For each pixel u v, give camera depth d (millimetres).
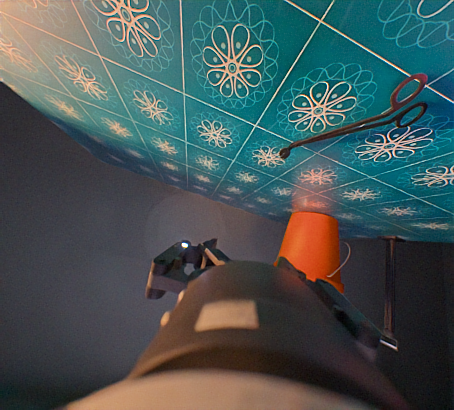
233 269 59
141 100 296
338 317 88
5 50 275
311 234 568
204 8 152
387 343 530
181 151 444
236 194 671
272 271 58
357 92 182
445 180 268
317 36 148
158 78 240
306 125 244
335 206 497
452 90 156
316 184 403
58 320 725
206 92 239
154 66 223
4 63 308
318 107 212
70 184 831
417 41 133
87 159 871
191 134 353
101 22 189
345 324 84
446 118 181
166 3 156
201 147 393
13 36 244
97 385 717
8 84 374
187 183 725
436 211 363
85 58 244
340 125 227
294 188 460
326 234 558
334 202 472
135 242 856
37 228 765
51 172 820
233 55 182
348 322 82
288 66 177
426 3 115
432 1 114
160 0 155
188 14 159
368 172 304
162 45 194
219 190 686
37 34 229
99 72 262
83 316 748
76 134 548
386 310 563
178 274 99
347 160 290
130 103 313
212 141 355
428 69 147
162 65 219
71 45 230
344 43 147
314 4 130
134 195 897
